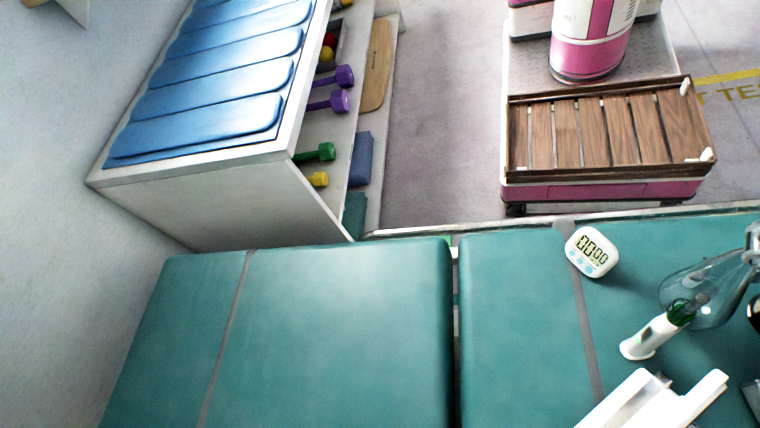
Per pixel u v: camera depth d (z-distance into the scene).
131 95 1.059
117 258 0.982
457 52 1.908
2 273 0.753
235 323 0.743
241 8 1.100
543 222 0.713
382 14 2.060
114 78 1.015
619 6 0.996
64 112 0.888
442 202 1.476
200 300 0.800
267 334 0.709
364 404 0.592
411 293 0.662
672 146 1.020
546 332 0.564
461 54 1.891
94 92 0.960
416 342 0.616
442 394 0.569
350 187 1.502
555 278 0.600
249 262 0.812
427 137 1.675
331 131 1.234
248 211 0.971
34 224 0.812
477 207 1.416
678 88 1.106
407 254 0.704
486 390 0.550
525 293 0.603
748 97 1.309
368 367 0.619
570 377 0.526
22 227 0.790
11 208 0.775
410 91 1.866
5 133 0.776
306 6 0.983
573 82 1.218
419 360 0.600
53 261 0.840
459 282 0.660
